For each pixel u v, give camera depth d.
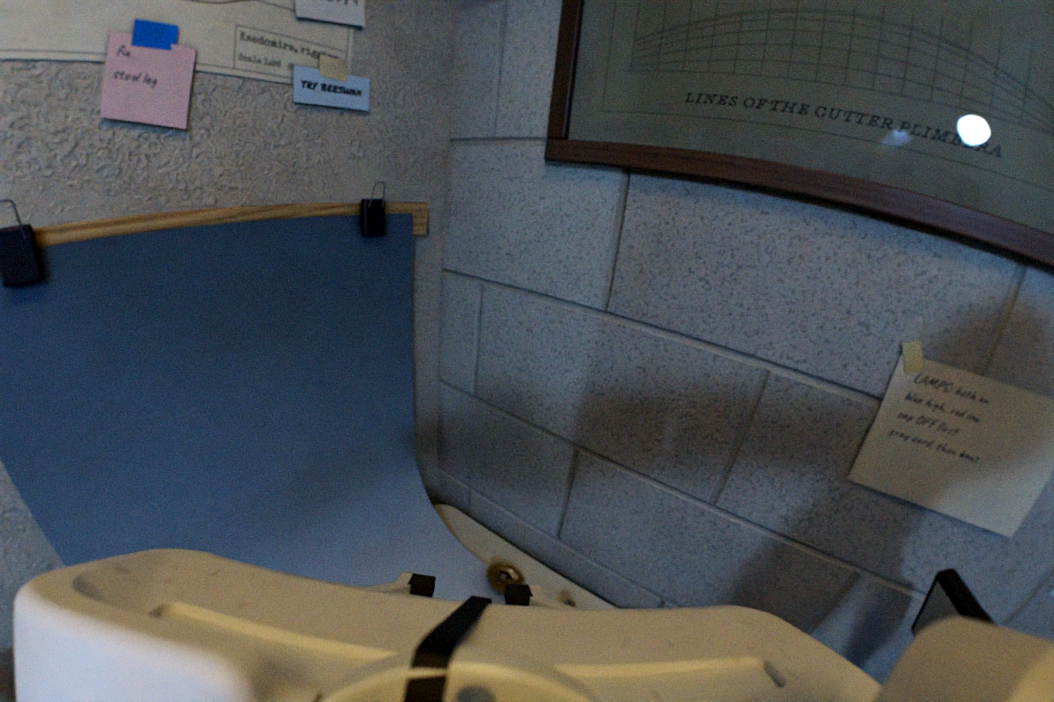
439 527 0.684
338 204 0.429
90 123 0.222
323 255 0.434
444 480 0.800
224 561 0.099
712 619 0.102
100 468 0.284
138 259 0.277
